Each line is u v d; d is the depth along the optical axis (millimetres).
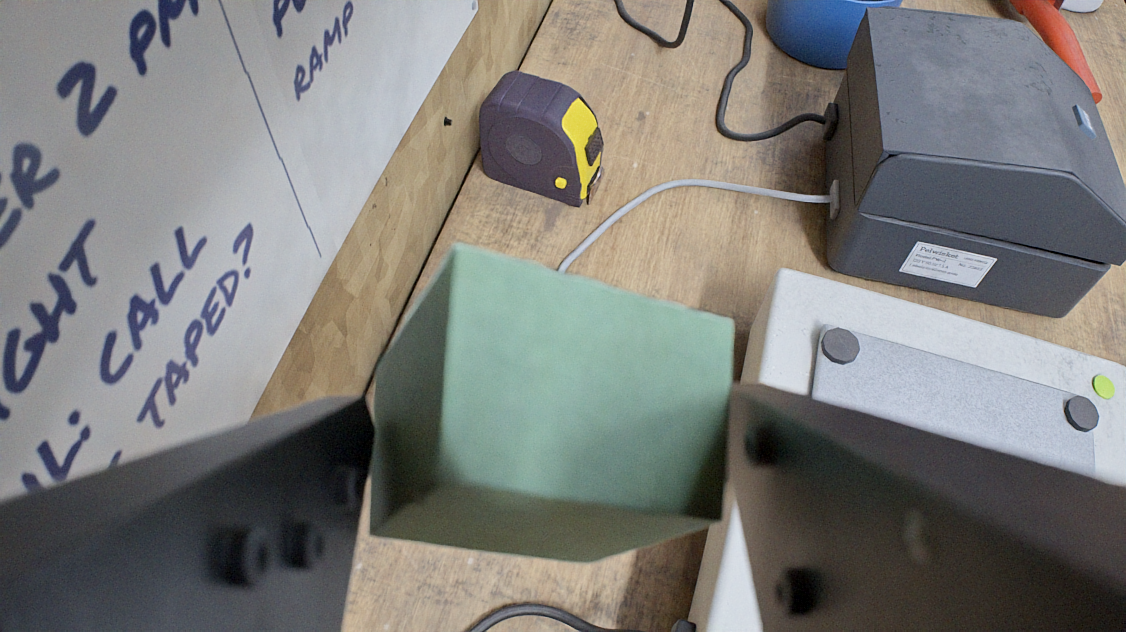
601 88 642
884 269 504
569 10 707
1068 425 364
